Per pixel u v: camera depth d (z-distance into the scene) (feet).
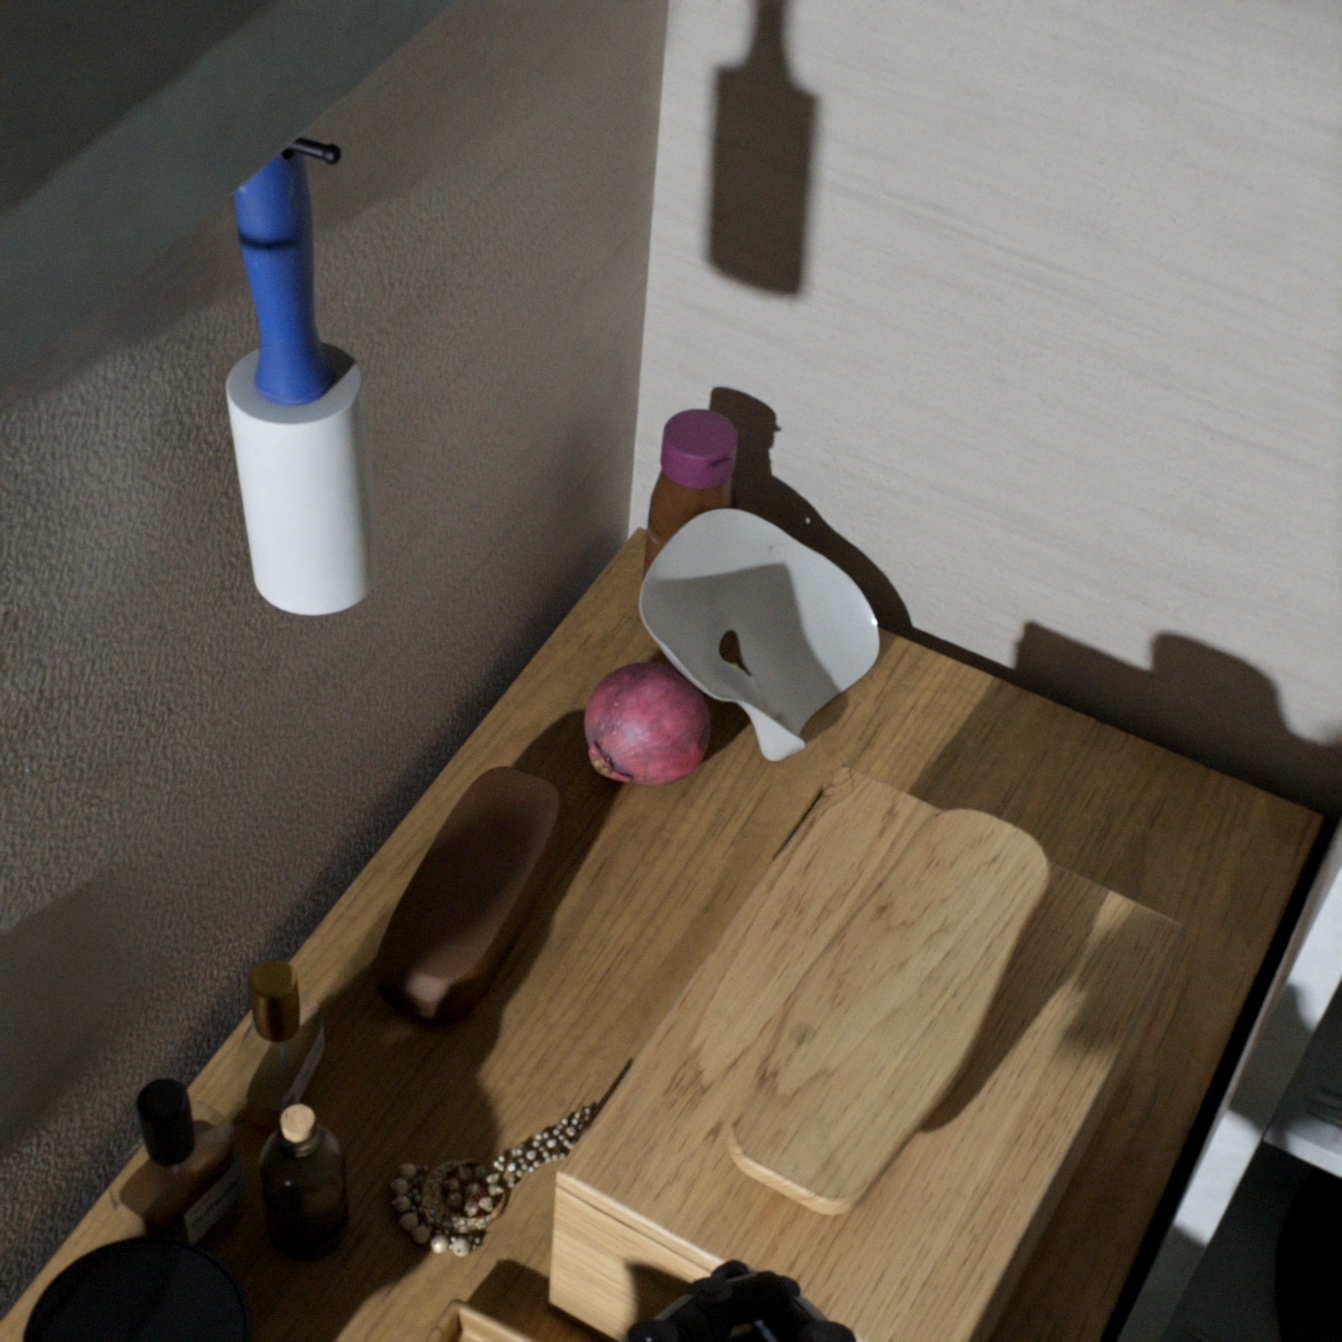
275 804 3.774
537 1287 3.576
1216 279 3.770
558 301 4.019
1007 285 3.981
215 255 2.922
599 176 3.963
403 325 3.497
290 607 3.000
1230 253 3.725
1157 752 4.427
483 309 3.743
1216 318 3.819
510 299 3.826
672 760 4.143
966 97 3.772
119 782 3.251
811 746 4.374
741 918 3.567
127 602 3.070
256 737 3.605
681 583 4.314
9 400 2.640
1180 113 3.602
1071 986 3.525
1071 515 4.255
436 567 3.996
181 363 2.952
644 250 4.302
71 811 3.158
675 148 4.138
